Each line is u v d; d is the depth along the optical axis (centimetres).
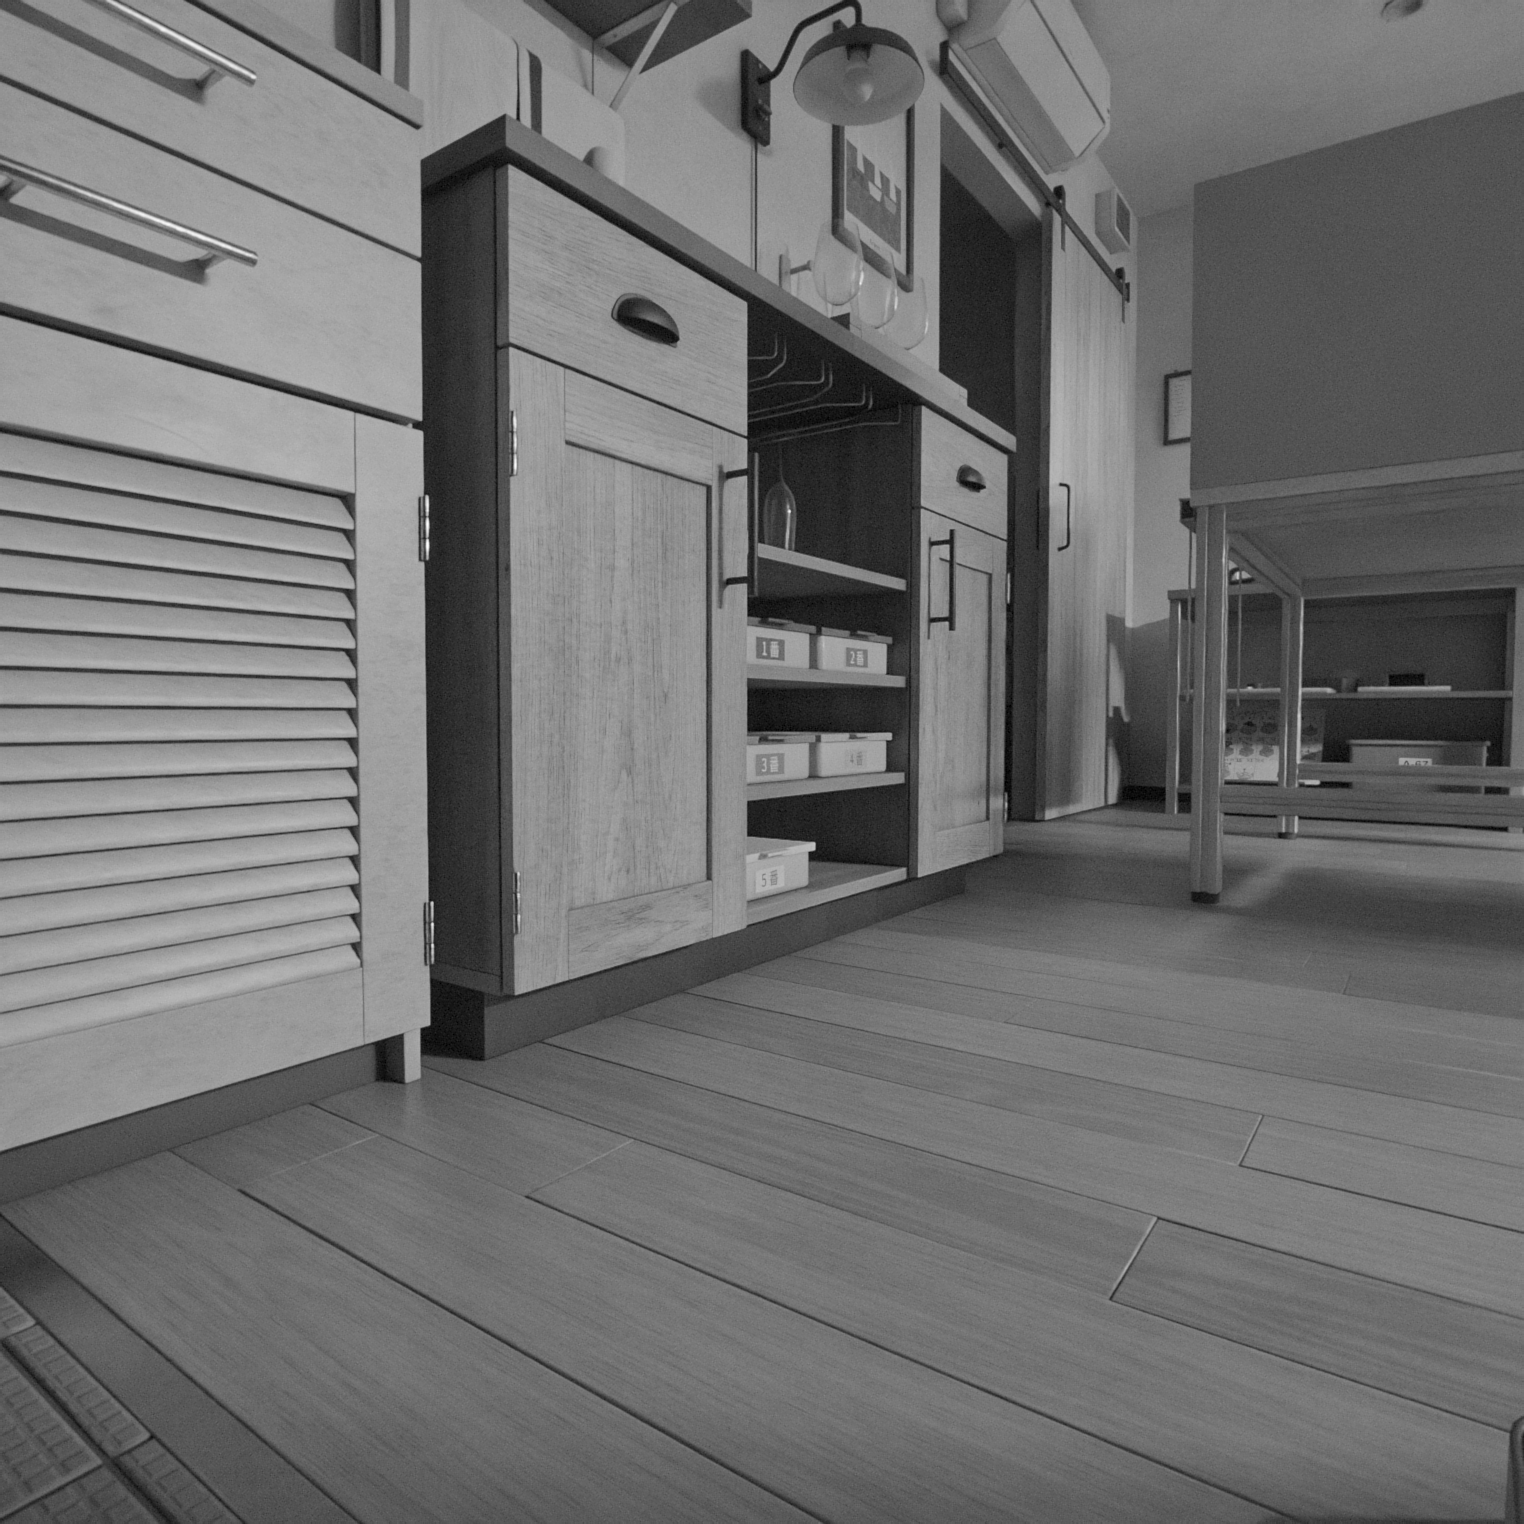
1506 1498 40.1
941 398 162.9
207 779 76.5
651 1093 90.9
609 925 103.6
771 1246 64.5
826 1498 43.4
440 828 98.9
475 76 129.6
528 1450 46.3
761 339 133.6
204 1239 65.0
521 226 91.3
